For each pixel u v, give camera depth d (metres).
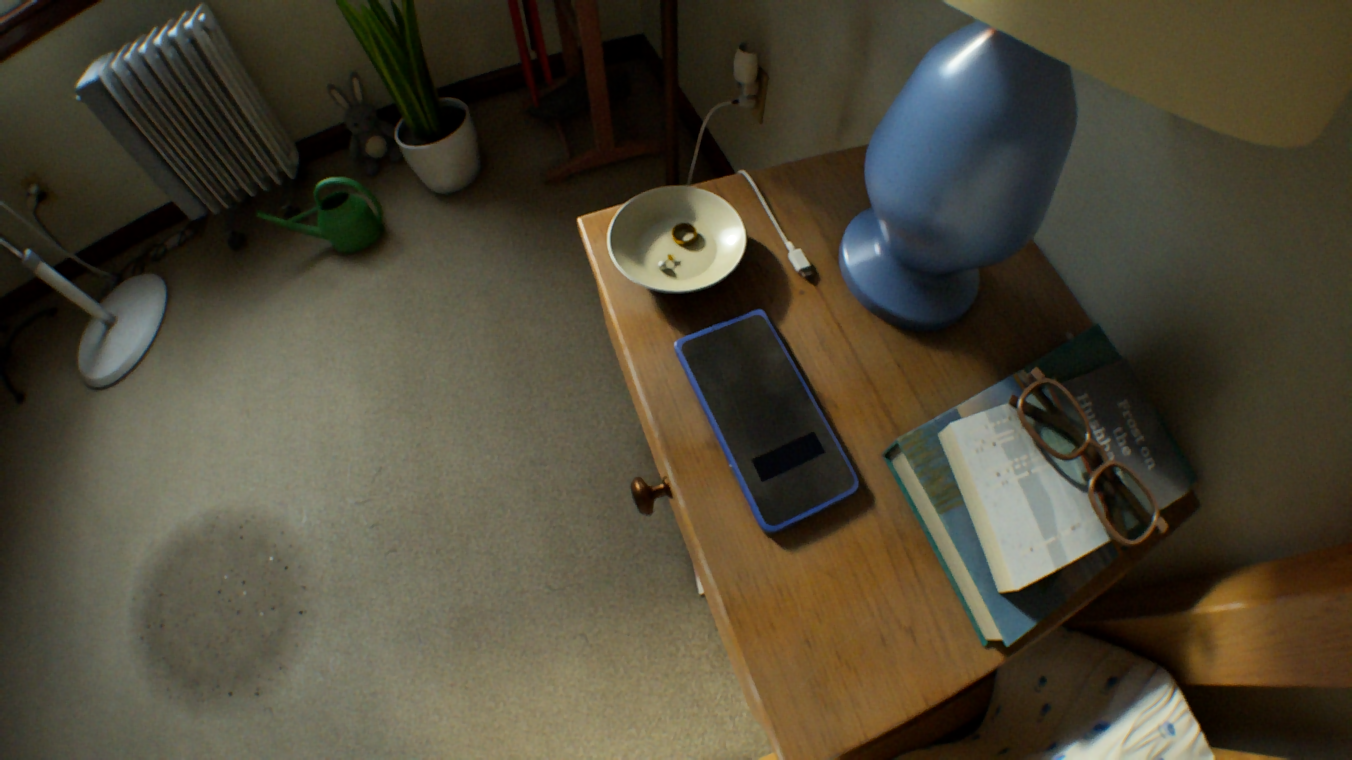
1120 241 0.369
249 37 1.056
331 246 1.267
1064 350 0.355
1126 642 0.350
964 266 0.326
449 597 0.873
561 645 0.837
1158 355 0.359
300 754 0.717
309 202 1.353
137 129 0.914
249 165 1.156
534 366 1.089
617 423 1.028
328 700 0.771
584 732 0.766
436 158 1.200
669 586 0.884
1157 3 0.102
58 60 0.811
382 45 0.942
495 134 1.439
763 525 0.328
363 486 0.969
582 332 1.124
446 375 1.083
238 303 1.193
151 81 0.860
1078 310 0.409
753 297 0.419
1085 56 0.124
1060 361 0.351
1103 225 0.382
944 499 0.309
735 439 0.355
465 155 1.249
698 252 0.433
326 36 1.159
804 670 0.293
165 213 1.311
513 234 1.256
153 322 1.151
